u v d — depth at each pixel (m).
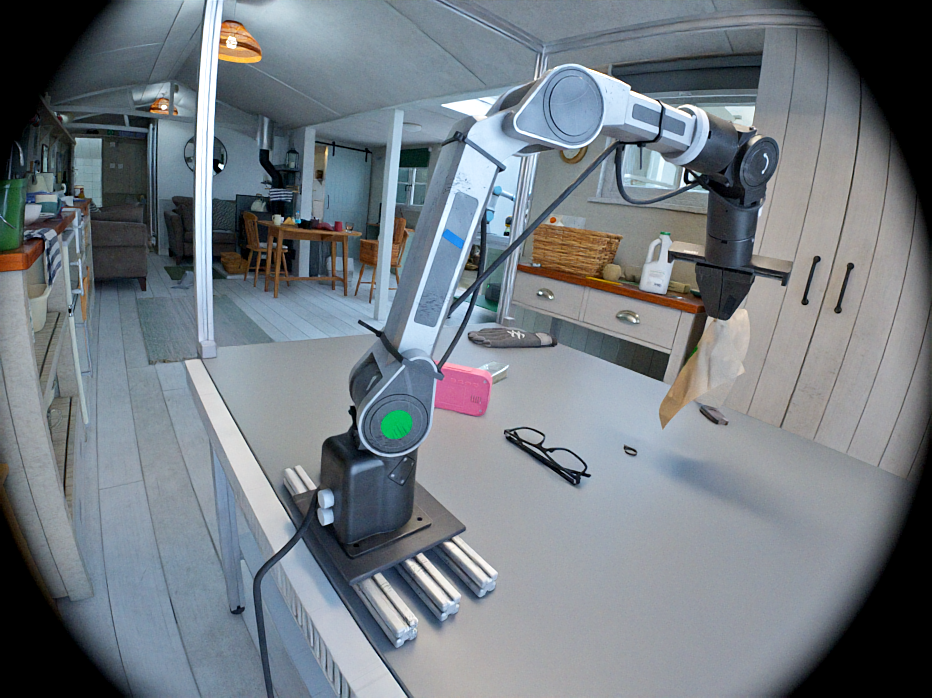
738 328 0.578
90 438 1.604
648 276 1.583
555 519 0.481
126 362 2.363
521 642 0.324
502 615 0.348
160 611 0.969
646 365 2.057
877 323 1.009
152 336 2.811
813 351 1.145
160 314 3.309
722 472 0.624
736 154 0.405
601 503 0.520
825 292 1.127
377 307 3.990
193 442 1.723
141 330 2.913
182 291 4.147
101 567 1.044
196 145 0.700
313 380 0.766
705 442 0.720
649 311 1.584
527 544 0.437
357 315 4.102
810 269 1.132
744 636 0.336
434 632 0.325
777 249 1.195
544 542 0.442
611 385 0.947
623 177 2.143
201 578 1.099
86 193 8.325
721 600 0.379
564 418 0.748
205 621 0.976
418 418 0.348
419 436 0.355
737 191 0.447
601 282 1.705
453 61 2.468
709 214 0.478
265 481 0.482
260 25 2.659
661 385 0.990
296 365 0.823
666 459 0.647
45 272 1.334
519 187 1.267
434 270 0.335
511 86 2.522
